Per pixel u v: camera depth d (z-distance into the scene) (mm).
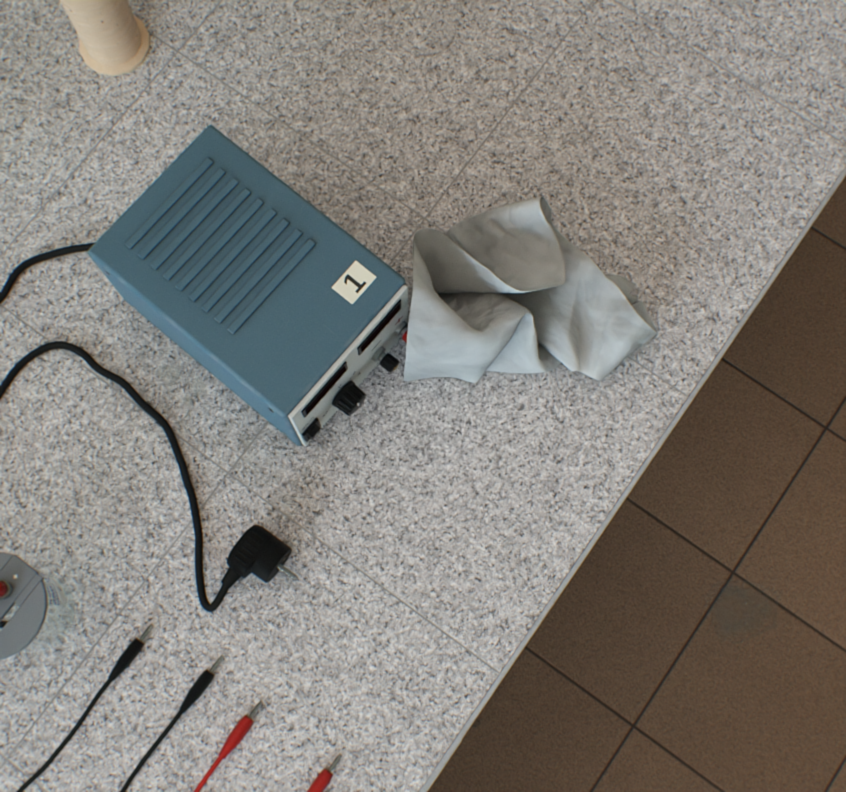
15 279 1038
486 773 1771
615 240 1053
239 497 993
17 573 875
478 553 982
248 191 917
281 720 947
